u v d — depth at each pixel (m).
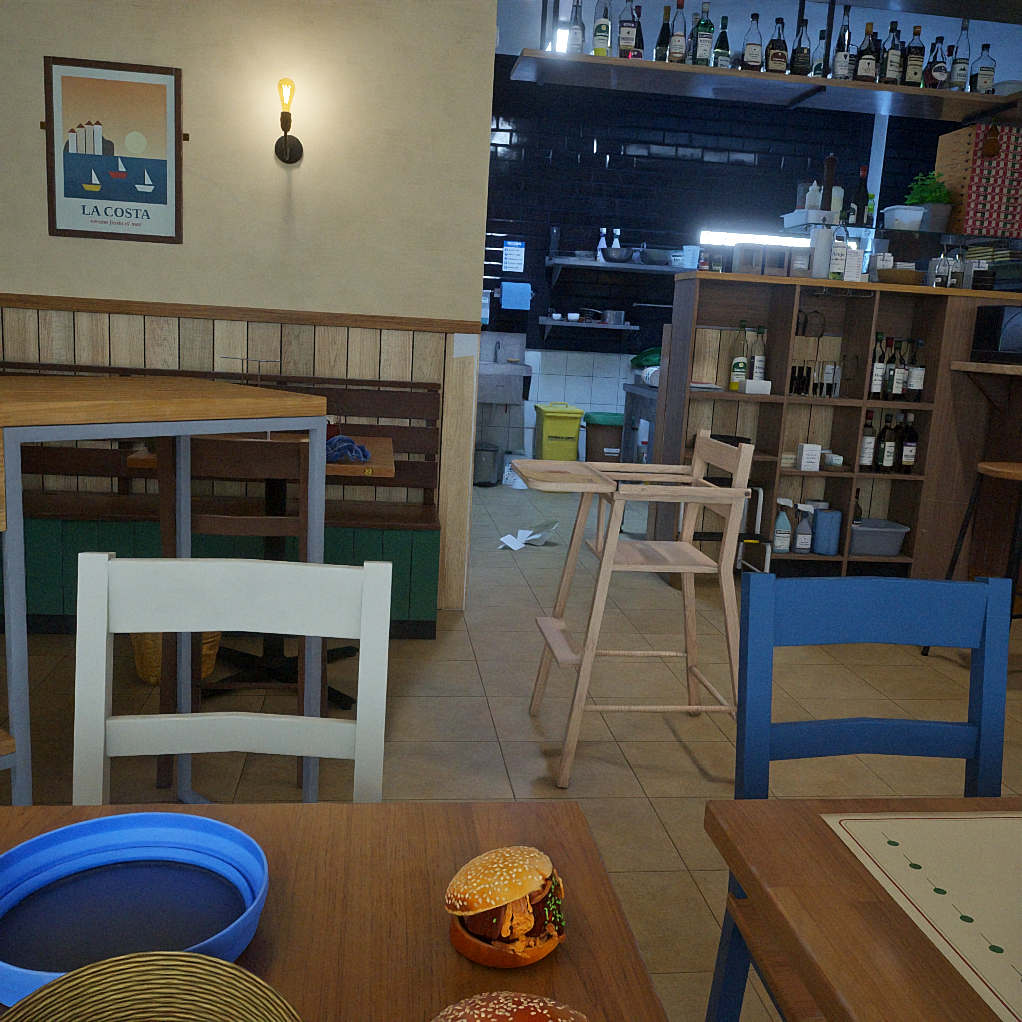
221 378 3.621
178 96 3.460
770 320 4.652
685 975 1.775
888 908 0.697
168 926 0.621
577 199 7.097
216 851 0.693
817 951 0.643
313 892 0.676
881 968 0.629
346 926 0.640
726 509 2.532
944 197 4.866
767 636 1.194
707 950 1.851
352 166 3.601
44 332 3.570
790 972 1.072
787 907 0.691
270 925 0.636
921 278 4.481
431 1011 0.565
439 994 0.580
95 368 3.557
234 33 3.467
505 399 6.898
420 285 3.712
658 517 4.762
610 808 2.384
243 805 0.789
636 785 2.514
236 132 3.528
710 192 7.215
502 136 6.948
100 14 3.401
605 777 2.549
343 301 3.686
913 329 4.761
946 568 4.732
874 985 0.612
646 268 6.855
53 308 3.542
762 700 1.195
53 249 3.522
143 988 0.492
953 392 4.567
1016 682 3.486
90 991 0.481
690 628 2.905
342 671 3.204
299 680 2.368
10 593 1.449
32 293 3.540
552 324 6.943
